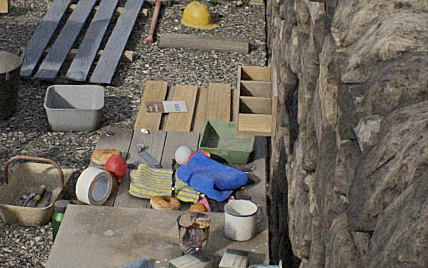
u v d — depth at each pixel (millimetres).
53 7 7342
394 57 1609
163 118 5283
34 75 6252
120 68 6425
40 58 6547
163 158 3469
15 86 5617
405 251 1079
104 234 2826
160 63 6544
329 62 1932
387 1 1877
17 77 5609
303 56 3086
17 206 4490
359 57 1746
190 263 2609
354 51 1780
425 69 1531
